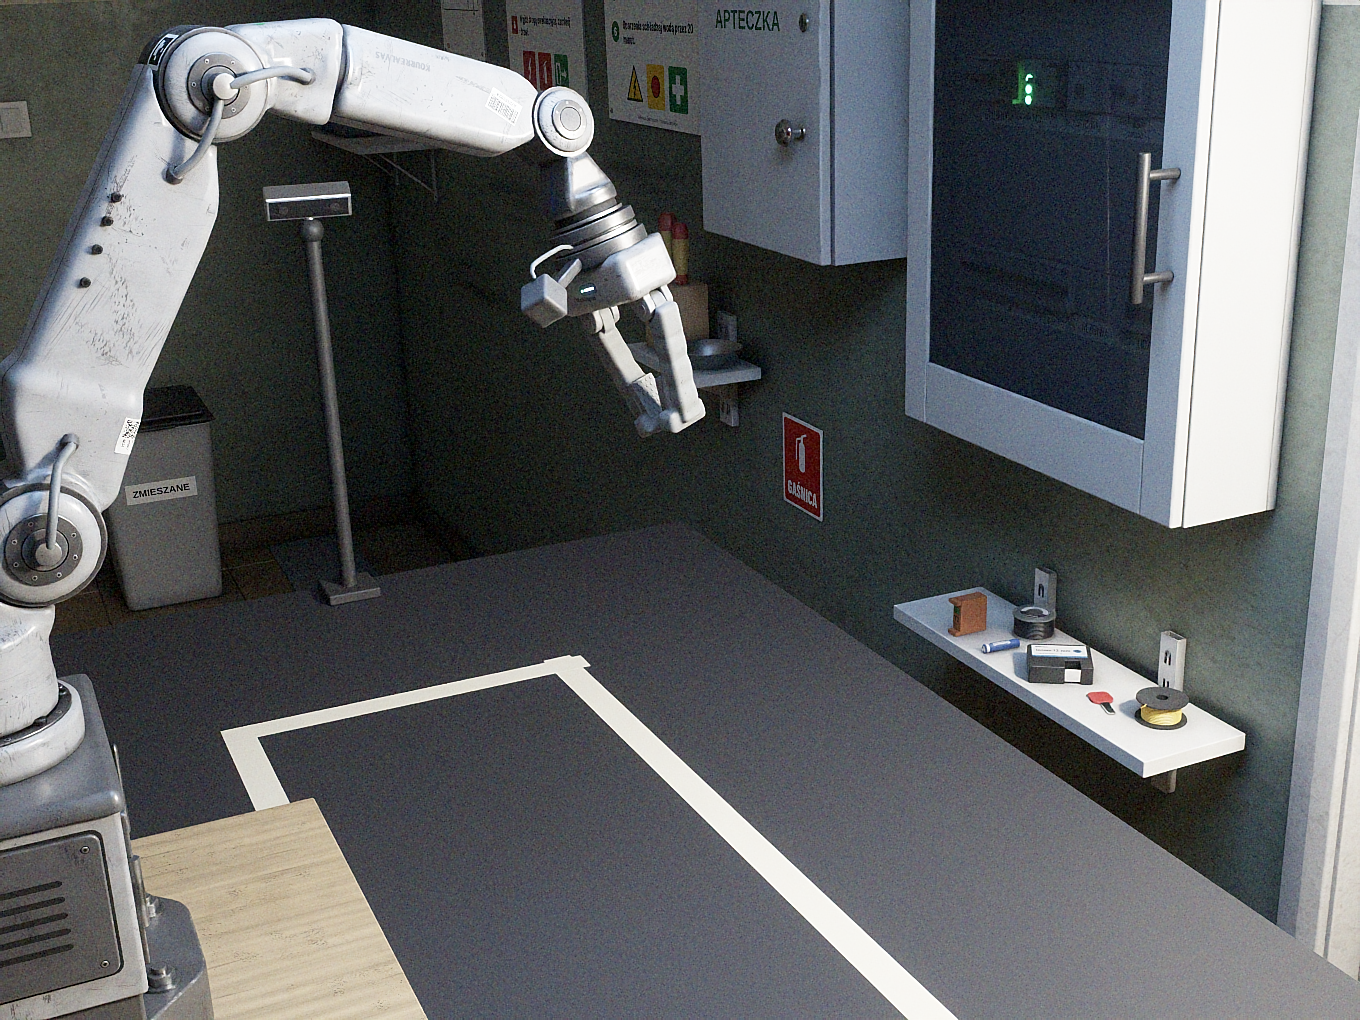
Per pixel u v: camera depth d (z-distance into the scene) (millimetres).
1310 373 1476
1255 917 1201
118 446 998
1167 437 1476
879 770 1435
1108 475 1563
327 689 1633
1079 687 1728
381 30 4181
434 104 1058
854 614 2354
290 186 1724
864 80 1939
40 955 976
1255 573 1584
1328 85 1402
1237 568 1606
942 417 1815
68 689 1049
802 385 2384
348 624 1793
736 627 1750
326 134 4100
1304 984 1122
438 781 1441
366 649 1726
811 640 1711
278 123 4217
